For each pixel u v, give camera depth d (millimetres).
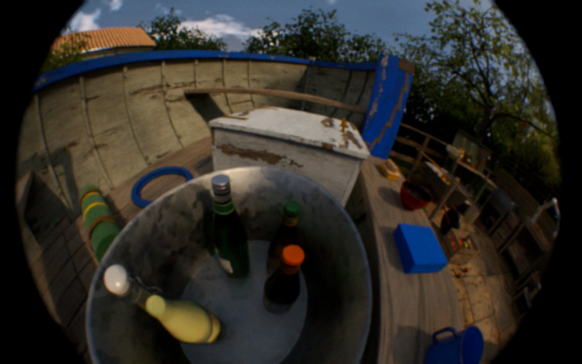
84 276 161
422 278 230
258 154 473
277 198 418
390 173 588
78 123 321
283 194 409
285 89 1949
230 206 254
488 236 1368
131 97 627
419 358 89
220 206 244
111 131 552
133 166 708
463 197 1314
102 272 98
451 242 1117
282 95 865
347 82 1303
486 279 720
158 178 654
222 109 1380
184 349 168
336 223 302
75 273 141
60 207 233
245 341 226
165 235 255
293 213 264
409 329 144
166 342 144
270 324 272
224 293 318
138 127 735
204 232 360
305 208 385
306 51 12403
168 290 238
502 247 1017
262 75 1643
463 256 958
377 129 745
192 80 1035
